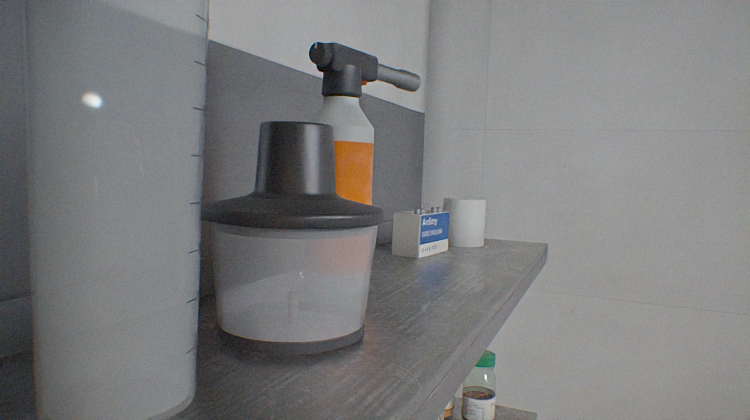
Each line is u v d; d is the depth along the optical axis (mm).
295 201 364
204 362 338
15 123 345
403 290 560
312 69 687
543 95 1023
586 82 992
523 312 1060
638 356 983
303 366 337
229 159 544
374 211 377
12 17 339
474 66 1071
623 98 969
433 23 1099
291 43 639
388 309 482
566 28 1000
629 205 975
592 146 994
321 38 703
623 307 989
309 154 375
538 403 1058
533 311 1053
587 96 993
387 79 608
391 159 952
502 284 607
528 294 1054
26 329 347
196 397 287
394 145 962
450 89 1093
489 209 1075
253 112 576
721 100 910
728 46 902
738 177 907
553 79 1014
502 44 1047
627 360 991
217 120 524
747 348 915
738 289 916
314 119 536
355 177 526
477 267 710
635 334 983
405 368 340
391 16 917
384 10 888
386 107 916
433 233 802
